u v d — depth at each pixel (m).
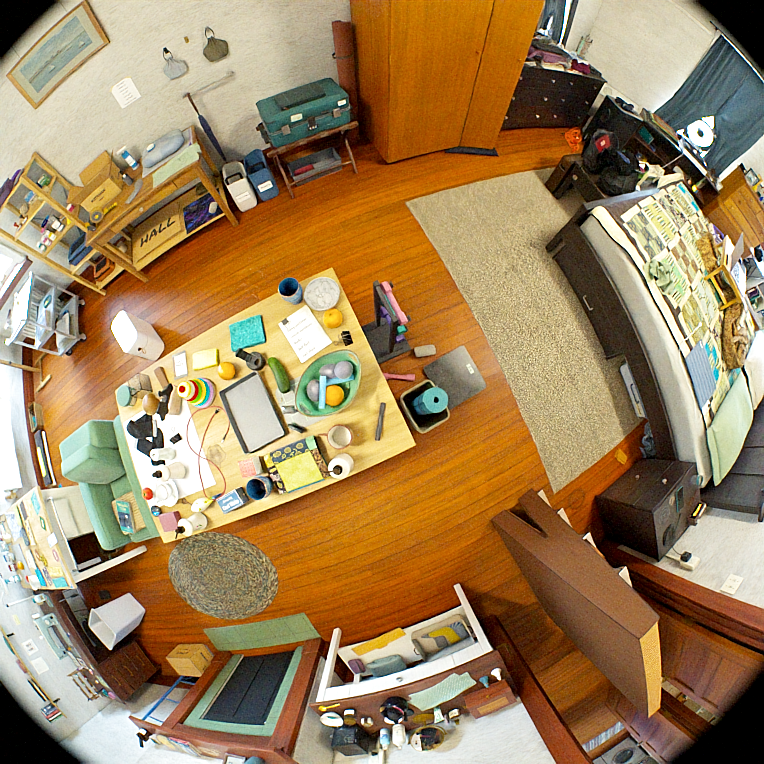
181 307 1.941
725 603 0.360
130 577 1.592
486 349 1.855
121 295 1.983
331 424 1.065
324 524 1.698
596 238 1.481
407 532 1.684
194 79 1.069
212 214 1.865
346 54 1.256
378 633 1.559
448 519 1.692
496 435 1.769
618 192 1.469
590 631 0.715
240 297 1.938
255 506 1.018
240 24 0.827
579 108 1.896
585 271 1.675
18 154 0.503
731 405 1.008
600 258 1.532
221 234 2.032
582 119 2.080
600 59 1.322
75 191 1.100
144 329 1.722
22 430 1.557
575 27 1.060
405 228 2.001
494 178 2.080
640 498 1.259
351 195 2.058
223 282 1.962
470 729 0.672
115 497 1.304
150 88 0.931
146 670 1.200
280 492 0.987
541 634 1.501
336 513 1.709
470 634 1.338
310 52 1.260
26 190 0.784
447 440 1.770
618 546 1.445
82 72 0.447
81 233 1.537
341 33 1.072
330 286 1.120
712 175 1.289
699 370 1.170
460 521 1.688
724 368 1.199
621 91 1.520
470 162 2.115
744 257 1.442
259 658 1.450
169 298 1.957
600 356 1.831
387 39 0.983
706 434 1.139
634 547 1.268
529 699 0.709
